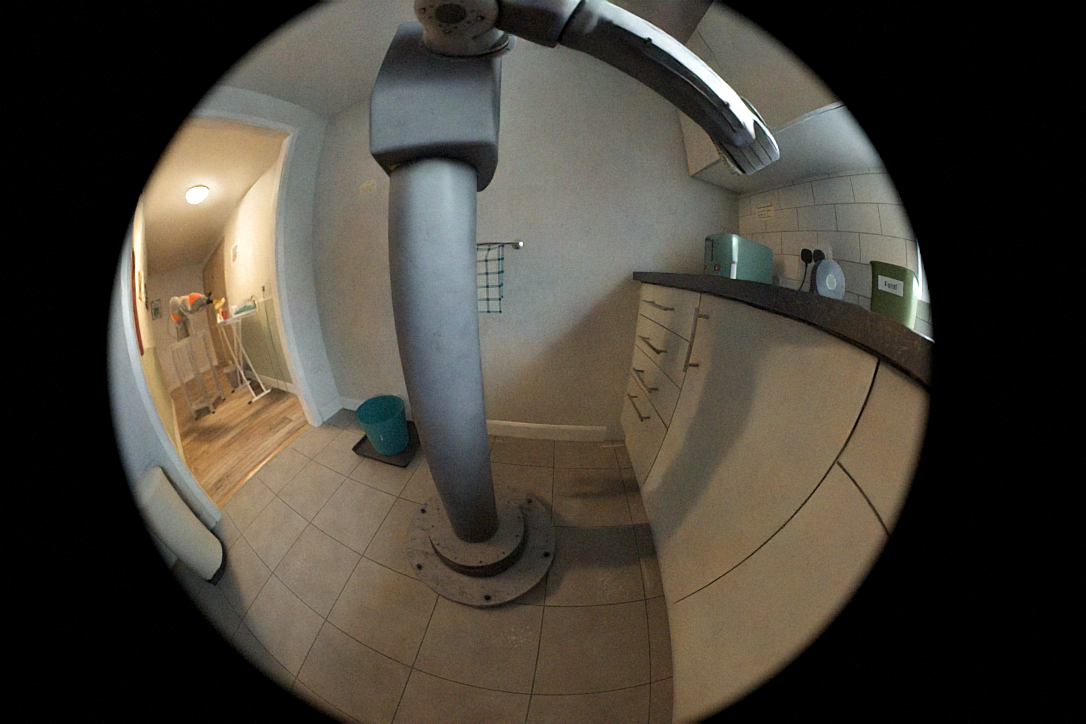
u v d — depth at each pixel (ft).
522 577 1.673
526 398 3.902
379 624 0.938
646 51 0.218
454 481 1.452
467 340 1.204
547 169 2.583
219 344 6.067
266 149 1.769
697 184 2.240
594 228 2.822
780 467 0.604
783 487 0.535
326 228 3.214
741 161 0.517
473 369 1.292
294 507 1.942
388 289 3.531
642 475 2.461
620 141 2.228
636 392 3.097
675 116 1.791
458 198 0.924
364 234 3.211
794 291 0.537
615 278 3.030
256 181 2.670
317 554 1.448
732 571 0.591
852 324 0.223
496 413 4.098
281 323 3.015
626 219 2.697
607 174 2.486
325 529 1.845
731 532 0.784
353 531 1.980
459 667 0.683
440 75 0.428
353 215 3.089
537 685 0.524
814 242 0.945
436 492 2.887
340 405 4.668
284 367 4.825
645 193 2.495
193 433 1.831
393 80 0.383
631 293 3.068
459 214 0.958
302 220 2.910
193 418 2.266
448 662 0.719
